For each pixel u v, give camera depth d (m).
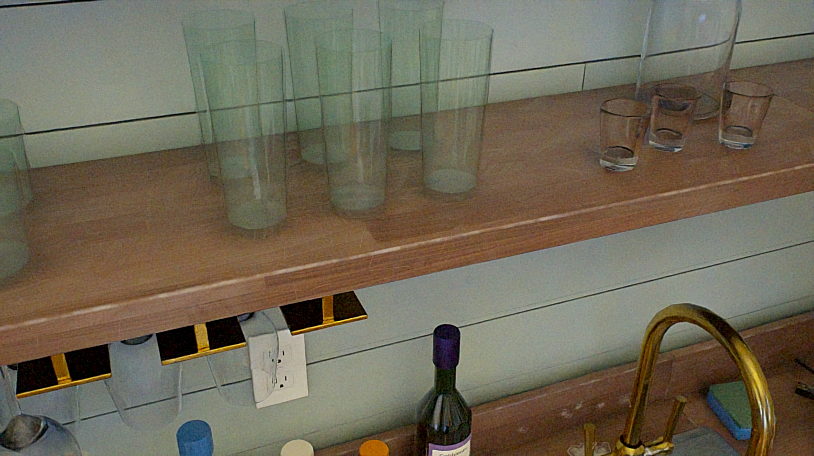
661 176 0.751
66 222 0.663
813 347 1.368
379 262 0.632
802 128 0.859
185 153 0.788
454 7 0.849
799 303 1.363
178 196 0.706
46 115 0.742
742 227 1.208
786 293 1.334
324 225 0.662
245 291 0.597
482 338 1.107
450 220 0.672
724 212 1.175
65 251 0.622
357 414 1.084
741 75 1.014
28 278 0.588
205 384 0.962
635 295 1.188
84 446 0.937
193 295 0.581
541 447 1.182
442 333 0.936
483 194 0.715
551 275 1.100
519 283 1.083
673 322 0.935
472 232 0.655
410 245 0.637
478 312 1.080
